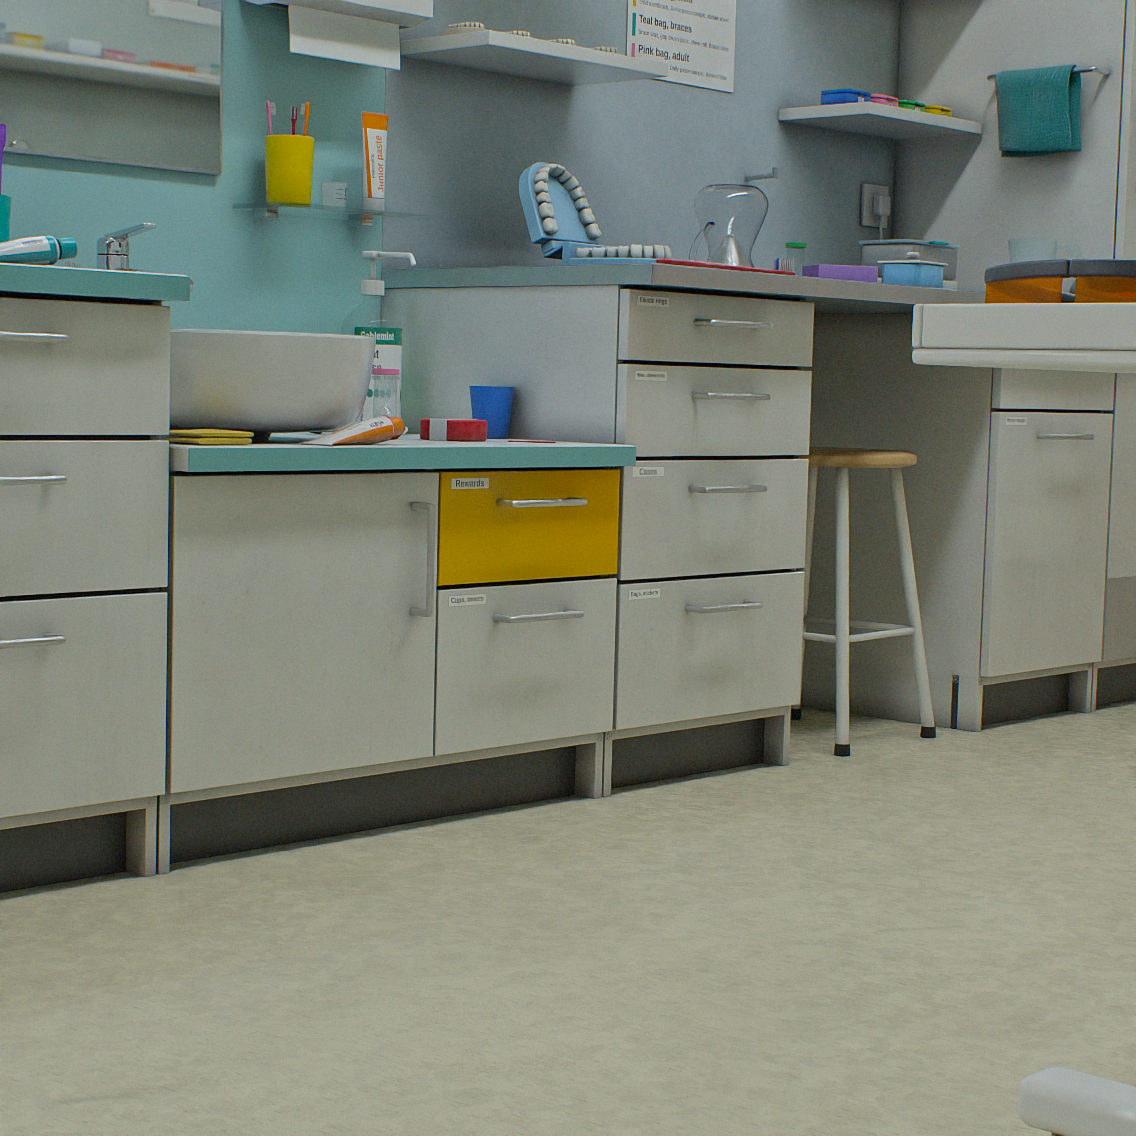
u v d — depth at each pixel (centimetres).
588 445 311.5
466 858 282.0
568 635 315.0
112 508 256.7
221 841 279.8
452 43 343.4
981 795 335.9
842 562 371.0
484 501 300.7
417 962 231.0
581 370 325.5
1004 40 434.5
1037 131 421.8
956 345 109.3
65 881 263.2
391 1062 197.0
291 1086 189.6
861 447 413.0
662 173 401.4
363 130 341.4
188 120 322.8
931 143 447.2
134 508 259.0
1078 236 425.2
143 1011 210.7
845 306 380.3
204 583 267.2
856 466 371.3
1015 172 434.1
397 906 255.3
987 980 229.9
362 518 284.9
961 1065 200.5
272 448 269.7
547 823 305.8
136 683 261.1
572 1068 196.6
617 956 235.6
